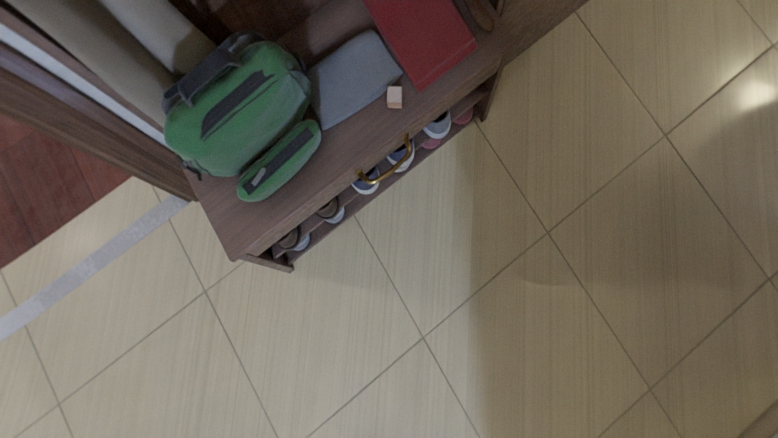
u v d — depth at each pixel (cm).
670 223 145.6
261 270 142.6
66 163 148.8
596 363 137.8
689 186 147.8
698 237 144.8
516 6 116.4
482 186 147.7
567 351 138.4
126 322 139.8
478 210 146.2
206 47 89.2
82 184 147.6
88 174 148.2
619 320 140.1
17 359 138.0
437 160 149.2
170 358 137.9
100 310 140.4
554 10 138.2
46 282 141.9
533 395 136.1
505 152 149.8
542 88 153.9
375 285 141.8
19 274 142.4
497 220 145.6
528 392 136.3
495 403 135.7
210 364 137.6
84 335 139.1
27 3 57.5
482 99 140.0
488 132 151.0
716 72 155.0
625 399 136.0
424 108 104.7
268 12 99.3
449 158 149.4
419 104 104.9
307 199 100.8
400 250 143.8
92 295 141.2
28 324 139.7
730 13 159.0
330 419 134.8
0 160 149.0
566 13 148.3
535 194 147.2
